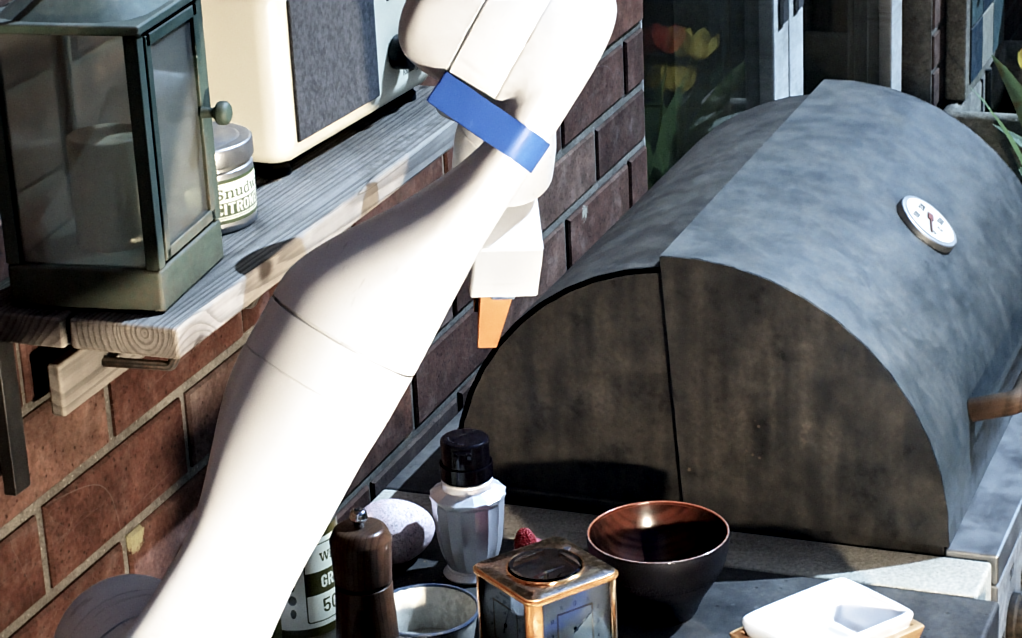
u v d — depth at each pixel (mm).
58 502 1866
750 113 2695
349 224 1852
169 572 1384
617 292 2233
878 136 2535
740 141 2572
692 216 2340
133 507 1974
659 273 2212
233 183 1778
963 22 4766
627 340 2246
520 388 2304
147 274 1632
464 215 1378
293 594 2056
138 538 1987
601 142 2963
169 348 1622
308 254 1406
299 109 1882
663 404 2255
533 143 1378
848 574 2169
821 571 2177
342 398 1379
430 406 2533
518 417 2316
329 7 1907
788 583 2159
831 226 2306
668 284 2201
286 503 1386
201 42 1678
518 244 1824
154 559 2015
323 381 1375
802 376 2185
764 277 2168
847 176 2419
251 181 1797
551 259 2835
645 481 2290
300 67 1877
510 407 2315
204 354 2062
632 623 2106
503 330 2711
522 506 2331
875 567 2179
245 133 1798
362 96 1970
